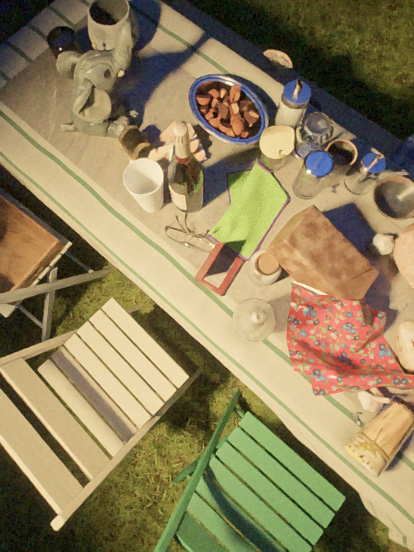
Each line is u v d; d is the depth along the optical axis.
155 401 1.146
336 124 1.027
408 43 2.020
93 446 0.946
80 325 1.633
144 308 1.671
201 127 1.031
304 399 0.844
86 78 0.848
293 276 0.849
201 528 0.899
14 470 1.512
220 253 0.920
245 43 1.474
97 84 0.857
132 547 1.424
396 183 0.939
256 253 0.874
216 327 0.888
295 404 0.841
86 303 1.684
